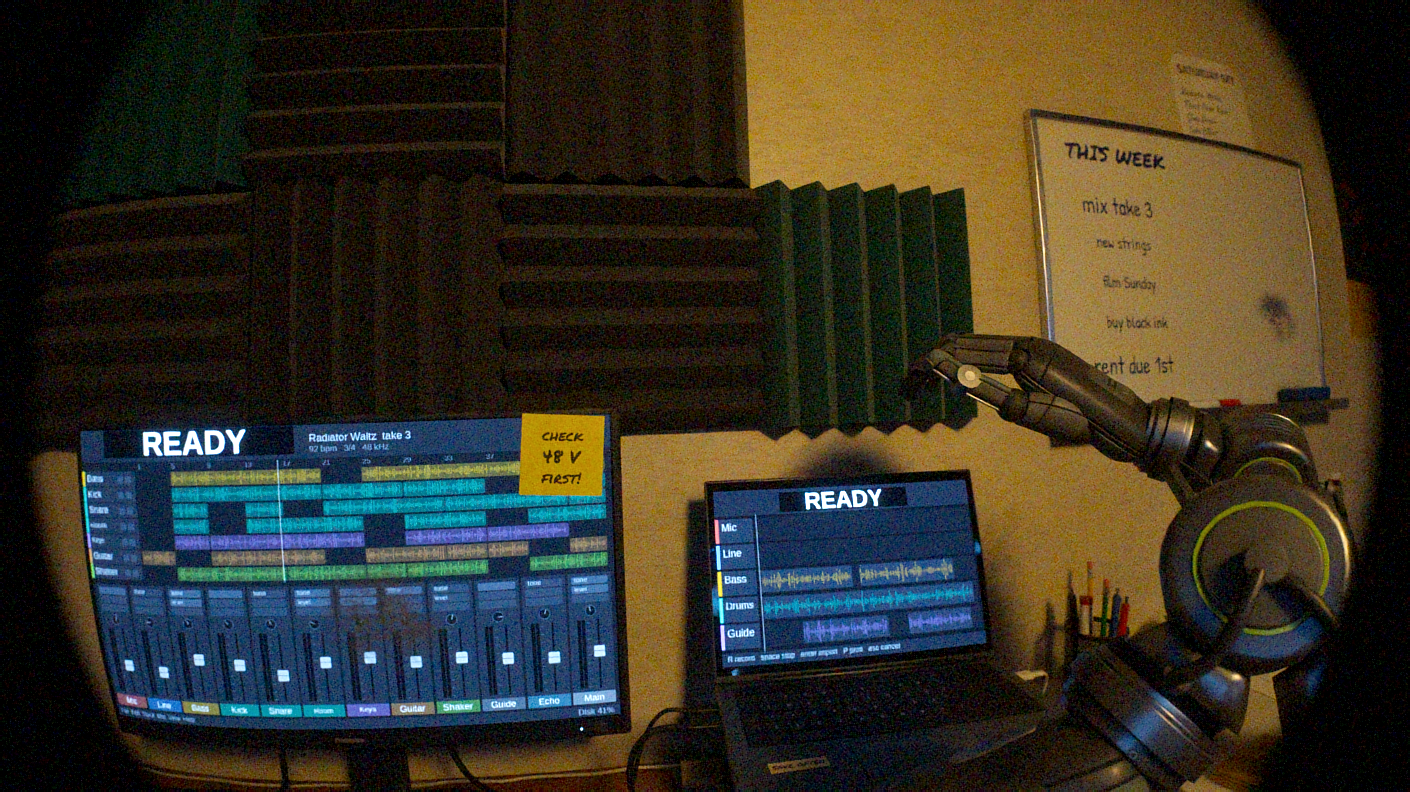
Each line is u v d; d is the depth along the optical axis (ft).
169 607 1.602
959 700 1.794
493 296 2.195
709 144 2.387
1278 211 2.945
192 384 1.963
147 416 1.964
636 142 2.311
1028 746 0.701
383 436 1.729
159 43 2.007
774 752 1.581
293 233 2.090
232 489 1.649
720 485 2.193
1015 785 0.663
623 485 2.352
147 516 1.600
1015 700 1.755
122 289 1.947
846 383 2.424
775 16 2.503
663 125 2.320
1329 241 3.090
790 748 1.597
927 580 2.147
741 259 2.371
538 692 1.783
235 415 2.019
